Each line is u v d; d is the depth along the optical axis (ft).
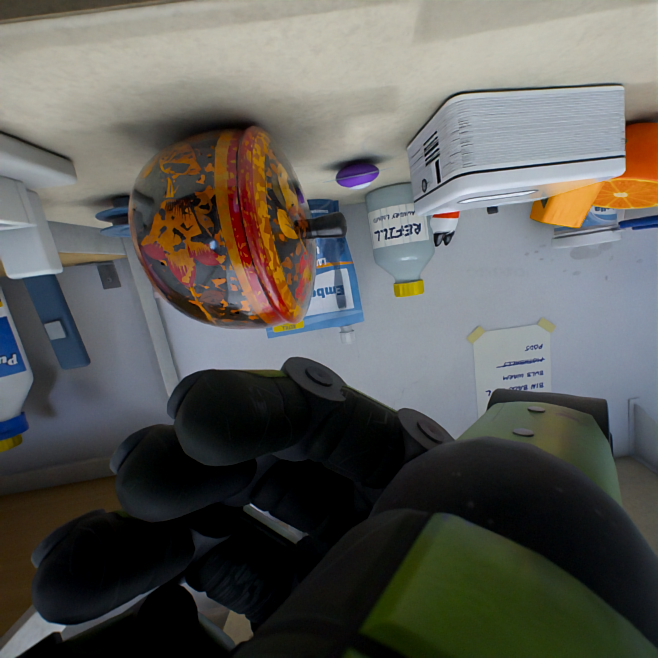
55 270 0.712
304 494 0.213
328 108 0.655
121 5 0.362
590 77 0.702
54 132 0.584
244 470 0.196
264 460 0.206
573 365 2.066
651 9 0.505
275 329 1.630
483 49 0.539
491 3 0.438
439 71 0.584
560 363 2.058
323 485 0.219
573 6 0.470
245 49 0.451
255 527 0.221
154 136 0.657
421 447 0.196
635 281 1.996
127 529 0.170
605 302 2.007
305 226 0.694
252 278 0.587
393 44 0.490
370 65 0.534
